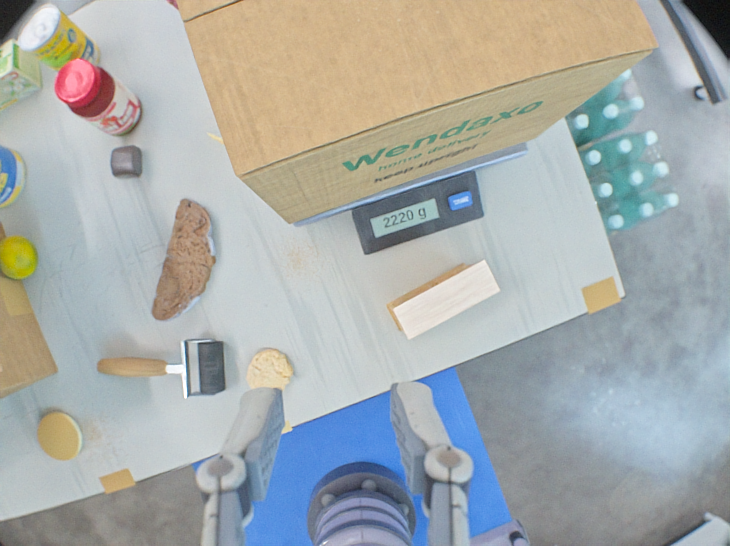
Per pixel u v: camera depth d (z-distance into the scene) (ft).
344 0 0.863
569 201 1.817
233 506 0.268
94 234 1.776
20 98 1.707
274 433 0.379
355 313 1.828
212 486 0.284
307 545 2.400
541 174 1.806
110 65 1.724
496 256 1.826
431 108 0.912
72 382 1.818
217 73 0.868
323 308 1.823
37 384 1.814
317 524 2.091
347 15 0.866
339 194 1.439
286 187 1.109
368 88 0.879
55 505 1.859
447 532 0.245
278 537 2.392
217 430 1.848
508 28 0.875
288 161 0.913
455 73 0.880
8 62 1.470
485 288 1.525
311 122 0.881
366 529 1.802
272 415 0.379
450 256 1.821
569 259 1.835
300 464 2.363
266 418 0.370
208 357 1.708
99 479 1.849
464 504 0.279
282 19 0.863
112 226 1.776
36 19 1.364
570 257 1.834
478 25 0.874
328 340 1.833
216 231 1.789
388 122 0.892
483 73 0.882
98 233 1.776
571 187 1.813
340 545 1.758
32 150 1.740
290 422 1.854
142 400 1.831
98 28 1.708
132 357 1.754
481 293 1.526
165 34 1.722
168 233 1.784
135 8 1.707
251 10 0.860
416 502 2.396
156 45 1.724
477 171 1.799
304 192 1.234
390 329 1.836
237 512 0.270
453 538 0.240
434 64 0.878
